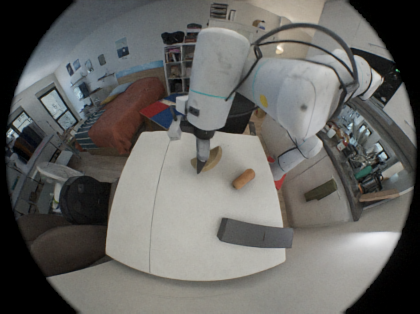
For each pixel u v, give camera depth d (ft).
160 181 1.389
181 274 0.652
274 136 4.449
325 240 0.711
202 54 0.338
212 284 0.620
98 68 3.268
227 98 0.502
